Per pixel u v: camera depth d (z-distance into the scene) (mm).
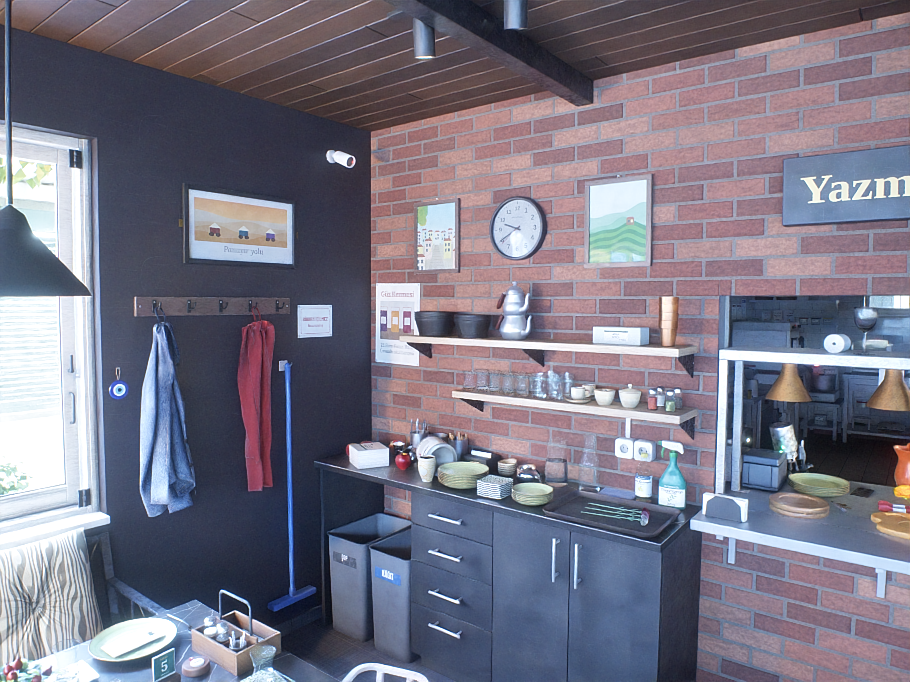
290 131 3105
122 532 2509
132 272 2511
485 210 3078
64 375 2417
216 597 2859
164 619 1831
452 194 3202
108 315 2442
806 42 2189
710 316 2440
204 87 2728
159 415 2478
